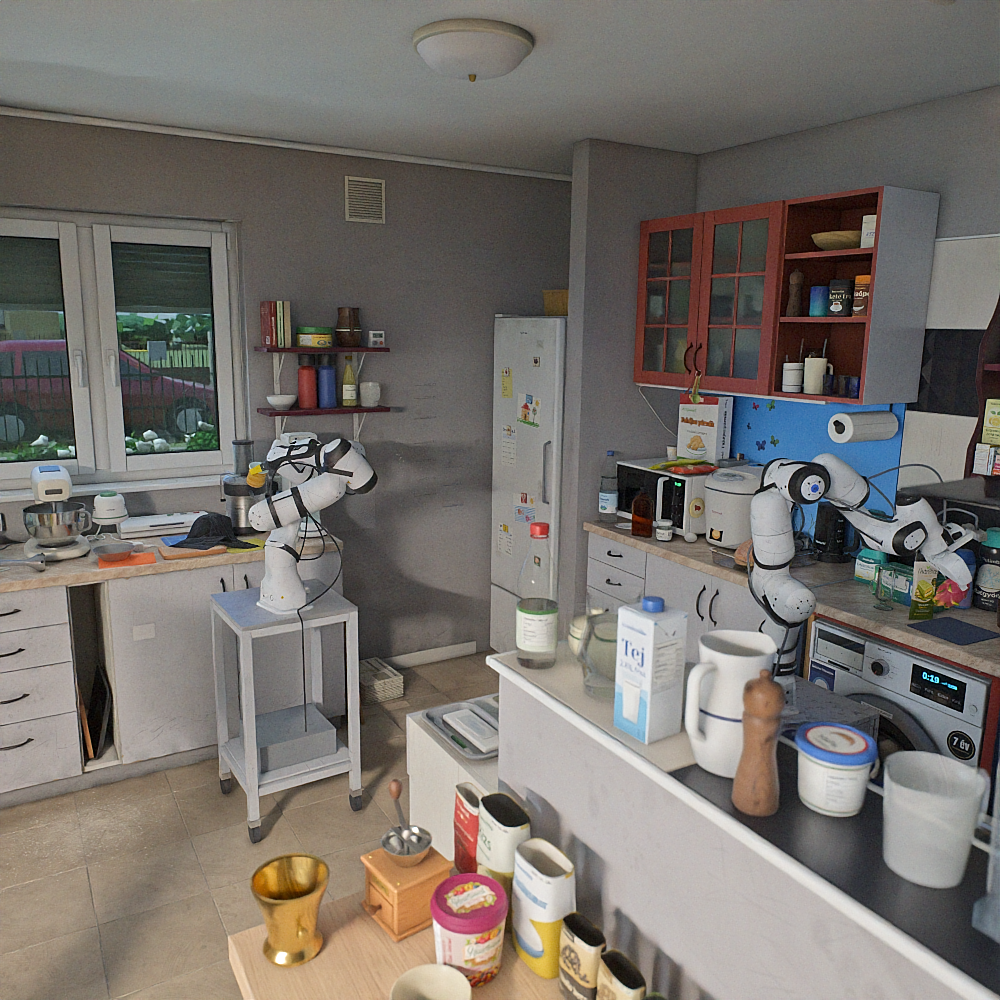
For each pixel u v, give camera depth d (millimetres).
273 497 2961
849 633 2754
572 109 3141
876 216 2869
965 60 2510
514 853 1294
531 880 1220
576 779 1330
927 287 2996
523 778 1475
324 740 3148
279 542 3017
